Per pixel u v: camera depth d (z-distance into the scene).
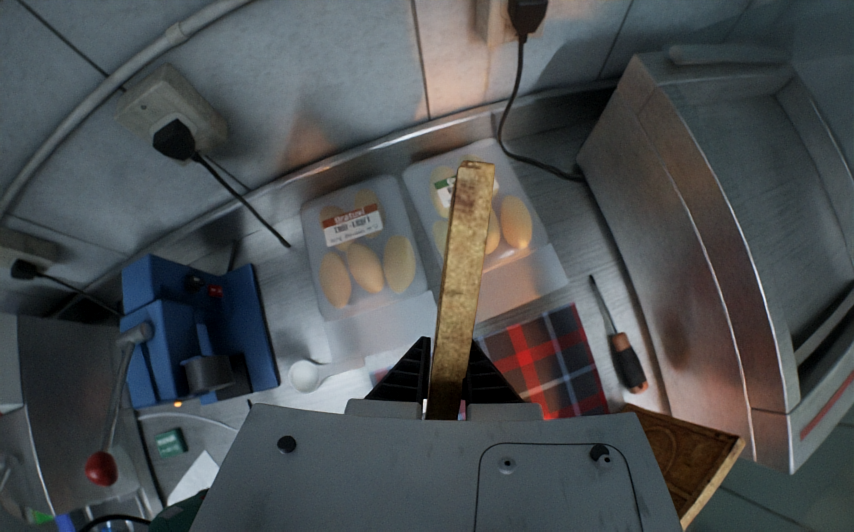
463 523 0.070
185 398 0.339
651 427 0.343
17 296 0.380
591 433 0.091
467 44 0.337
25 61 0.116
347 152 0.462
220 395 0.495
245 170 0.429
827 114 0.270
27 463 0.254
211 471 0.486
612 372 0.457
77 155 0.246
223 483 0.077
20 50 0.104
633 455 0.081
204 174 0.397
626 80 0.307
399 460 0.088
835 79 0.217
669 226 0.336
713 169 0.239
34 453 0.255
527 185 0.528
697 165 0.256
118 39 0.168
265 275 0.548
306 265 0.543
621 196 0.420
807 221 0.267
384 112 0.421
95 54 0.165
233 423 0.504
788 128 0.294
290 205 0.525
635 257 0.434
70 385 0.383
